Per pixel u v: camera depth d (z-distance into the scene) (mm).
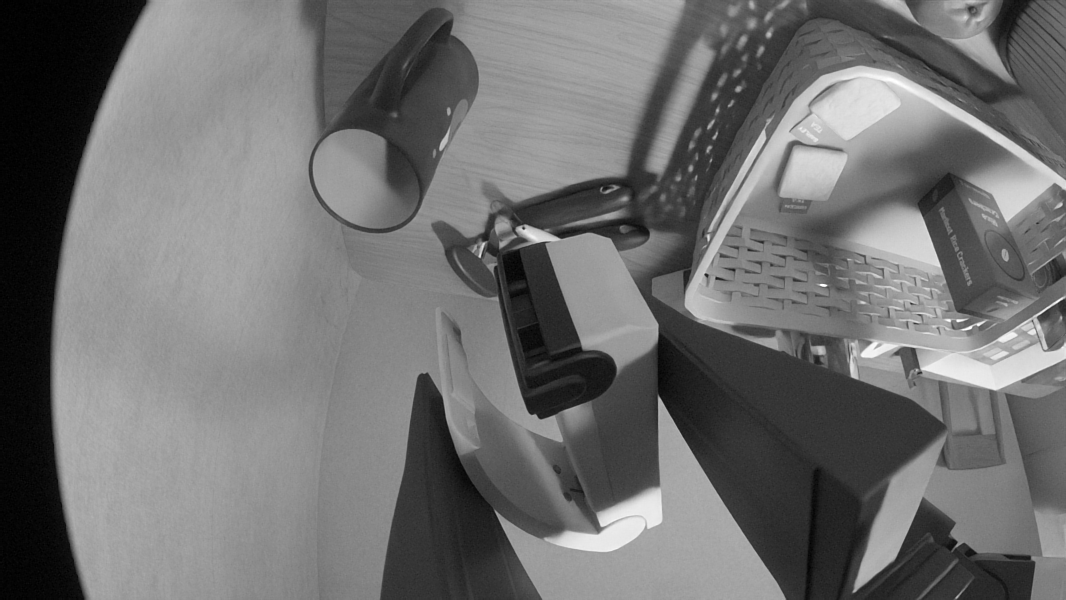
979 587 270
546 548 777
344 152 142
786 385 76
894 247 448
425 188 166
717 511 1049
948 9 176
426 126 150
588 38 200
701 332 86
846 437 68
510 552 83
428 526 52
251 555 215
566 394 74
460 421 68
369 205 168
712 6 201
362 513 547
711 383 78
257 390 279
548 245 86
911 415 72
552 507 114
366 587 495
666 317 89
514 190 292
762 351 82
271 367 319
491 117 226
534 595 83
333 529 488
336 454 543
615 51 214
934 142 322
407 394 694
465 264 299
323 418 532
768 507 87
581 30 193
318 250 430
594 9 183
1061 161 320
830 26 203
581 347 73
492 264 346
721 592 966
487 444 90
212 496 149
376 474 595
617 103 251
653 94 252
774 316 366
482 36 170
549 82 220
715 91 260
